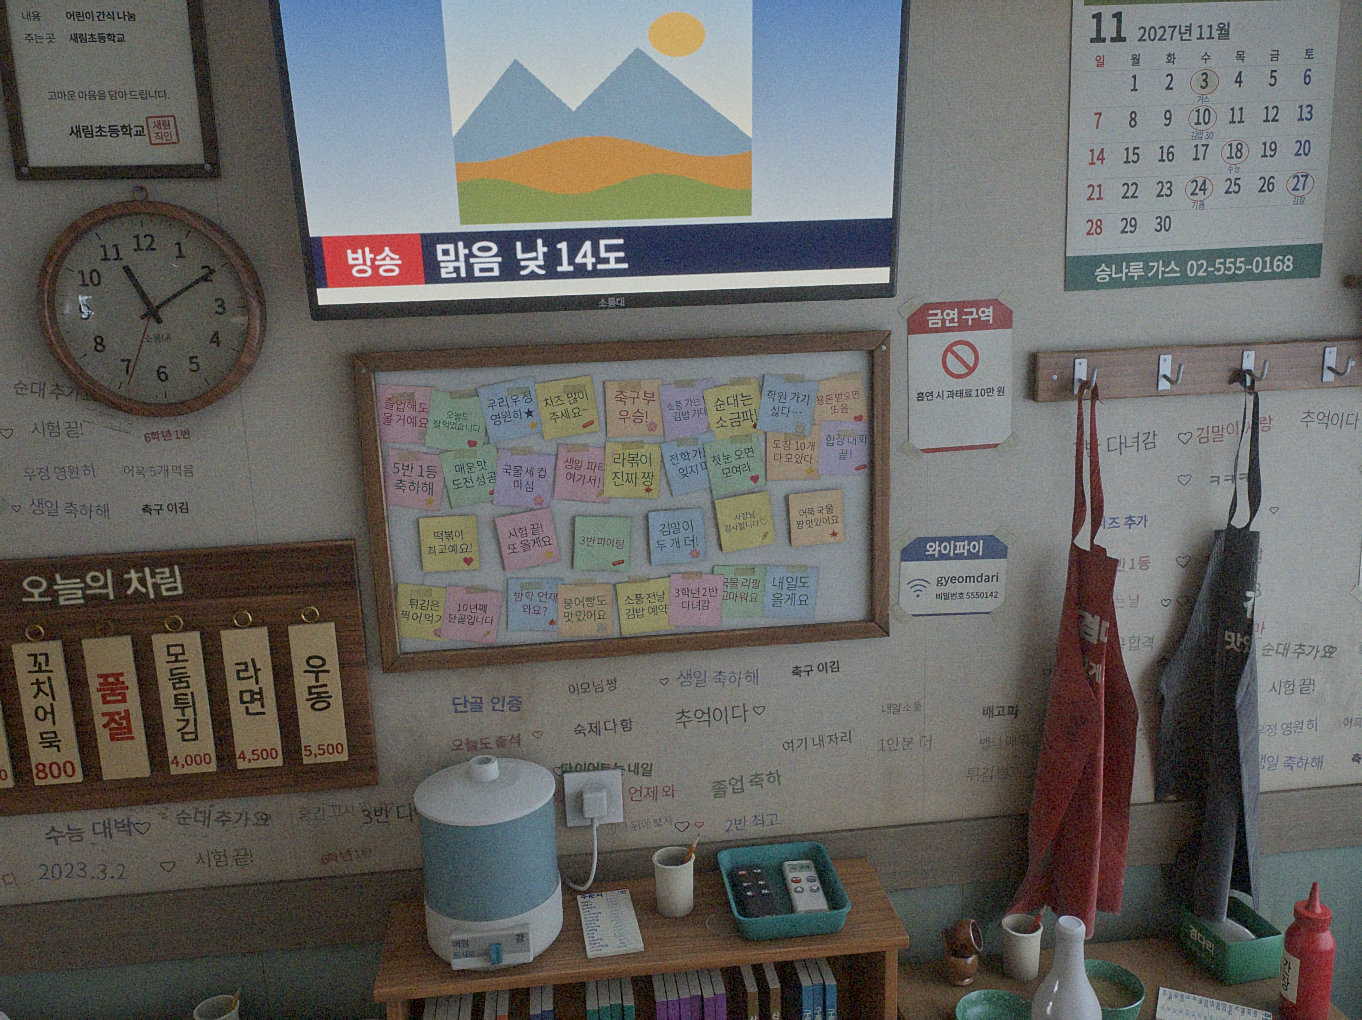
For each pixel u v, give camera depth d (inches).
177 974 65.92
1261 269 64.26
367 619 62.72
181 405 57.79
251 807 64.27
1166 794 70.96
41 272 55.82
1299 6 61.33
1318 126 62.87
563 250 54.99
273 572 61.02
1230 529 65.97
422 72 51.52
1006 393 64.14
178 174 56.32
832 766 67.91
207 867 64.73
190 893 64.45
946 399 63.81
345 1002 67.53
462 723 64.65
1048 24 60.10
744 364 61.73
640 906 64.40
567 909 64.36
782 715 66.83
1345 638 70.07
